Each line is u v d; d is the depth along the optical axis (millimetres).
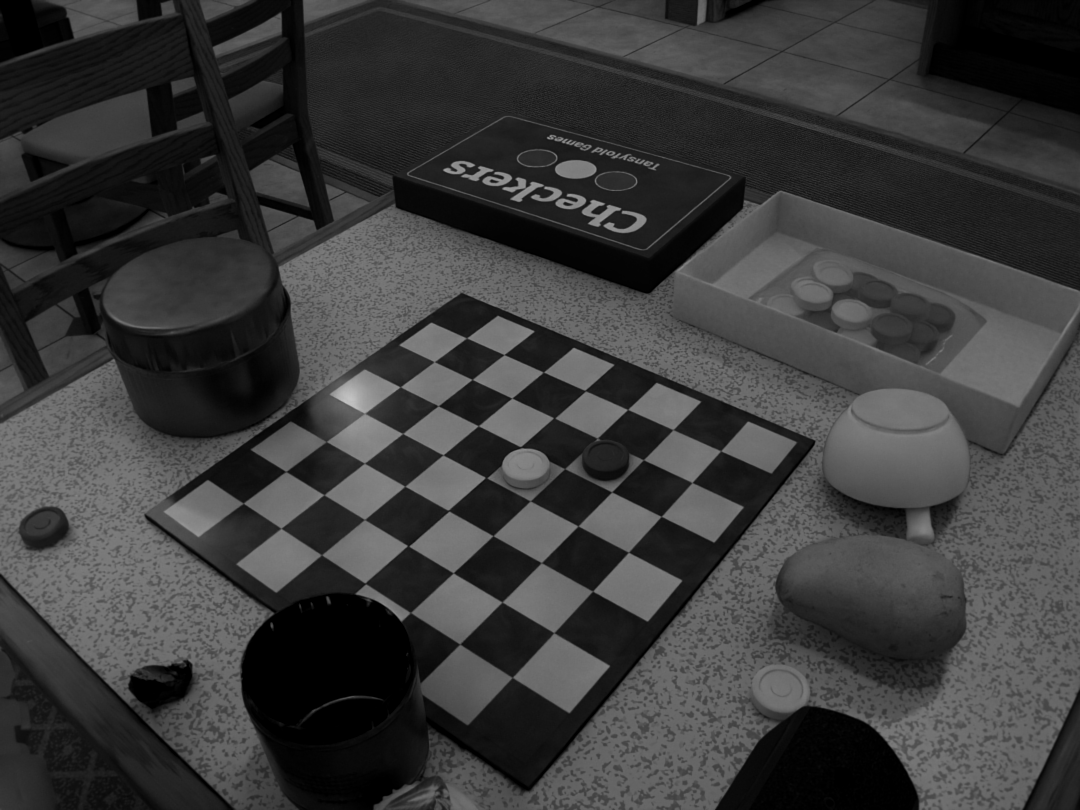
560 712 557
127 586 645
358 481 710
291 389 793
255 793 527
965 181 2630
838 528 666
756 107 3036
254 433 763
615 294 896
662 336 844
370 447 738
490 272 931
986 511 671
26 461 745
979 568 632
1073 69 3146
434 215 1005
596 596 622
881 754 477
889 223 2463
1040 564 632
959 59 3138
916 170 2686
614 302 886
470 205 967
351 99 3186
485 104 3112
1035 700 552
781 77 3223
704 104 3063
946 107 3016
